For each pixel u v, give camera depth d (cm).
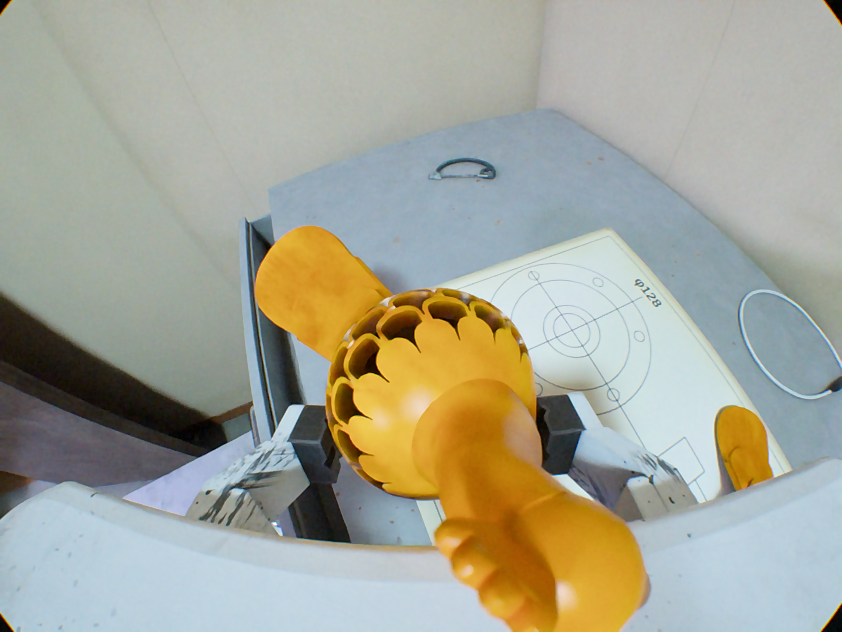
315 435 7.8
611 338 25.8
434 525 19.6
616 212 34.5
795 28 13.6
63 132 27.0
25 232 32.0
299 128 44.7
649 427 21.1
